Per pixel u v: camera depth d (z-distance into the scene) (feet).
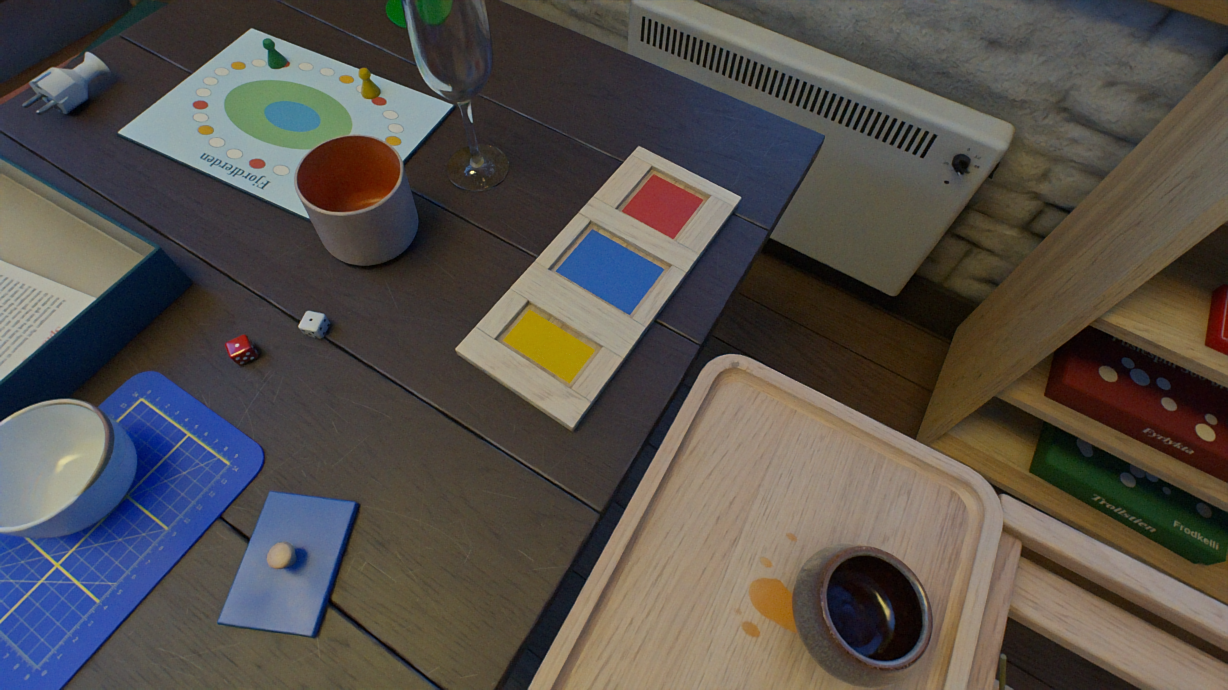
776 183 2.032
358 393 1.611
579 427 1.581
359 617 1.345
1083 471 3.621
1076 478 3.600
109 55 2.259
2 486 1.366
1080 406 3.162
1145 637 1.454
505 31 2.398
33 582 1.354
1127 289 2.437
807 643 1.297
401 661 1.306
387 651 1.314
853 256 4.073
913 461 1.593
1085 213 3.139
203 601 1.352
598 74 2.284
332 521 1.424
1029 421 3.981
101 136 2.052
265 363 1.647
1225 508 3.026
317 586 1.353
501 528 1.449
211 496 1.459
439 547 1.423
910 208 3.569
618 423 1.590
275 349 1.670
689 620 1.398
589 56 2.335
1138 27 2.691
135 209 1.900
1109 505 3.593
